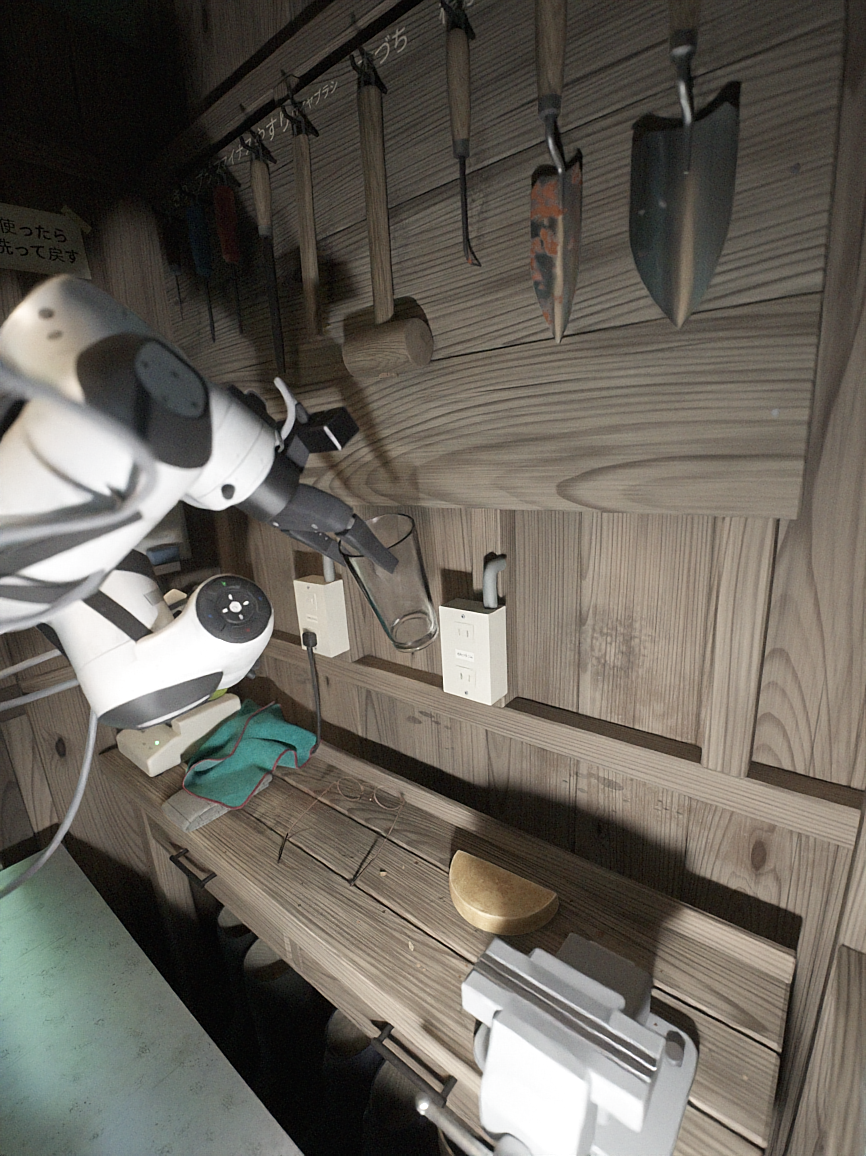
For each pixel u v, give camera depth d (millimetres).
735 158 374
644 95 431
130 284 974
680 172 414
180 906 1075
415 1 575
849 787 514
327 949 579
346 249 667
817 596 492
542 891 599
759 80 382
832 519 471
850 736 501
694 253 418
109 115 910
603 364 505
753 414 439
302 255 662
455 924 598
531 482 584
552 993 395
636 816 670
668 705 609
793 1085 619
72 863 839
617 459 519
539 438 565
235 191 772
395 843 736
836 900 542
